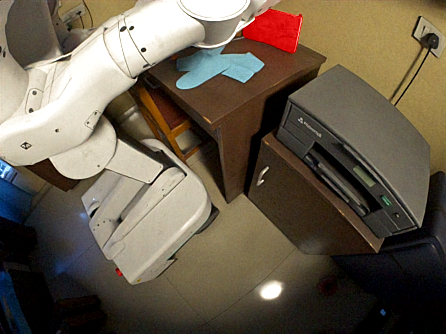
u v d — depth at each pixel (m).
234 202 1.018
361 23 0.308
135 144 0.478
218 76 0.416
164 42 0.138
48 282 0.657
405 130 0.288
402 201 0.209
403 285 0.311
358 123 0.294
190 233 0.678
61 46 0.243
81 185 1.100
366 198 0.323
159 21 0.118
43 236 0.858
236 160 0.602
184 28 0.131
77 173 0.275
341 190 0.361
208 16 0.123
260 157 0.551
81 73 0.115
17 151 0.093
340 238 0.426
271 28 0.446
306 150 0.393
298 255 0.846
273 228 0.933
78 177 0.282
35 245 0.799
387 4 0.175
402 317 0.404
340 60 0.485
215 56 0.464
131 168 0.480
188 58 0.470
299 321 0.642
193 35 0.148
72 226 0.933
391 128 0.290
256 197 0.844
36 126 0.098
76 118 0.140
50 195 1.054
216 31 0.152
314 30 0.476
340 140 0.291
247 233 0.928
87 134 0.170
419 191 0.209
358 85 0.364
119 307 0.686
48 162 0.739
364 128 0.288
